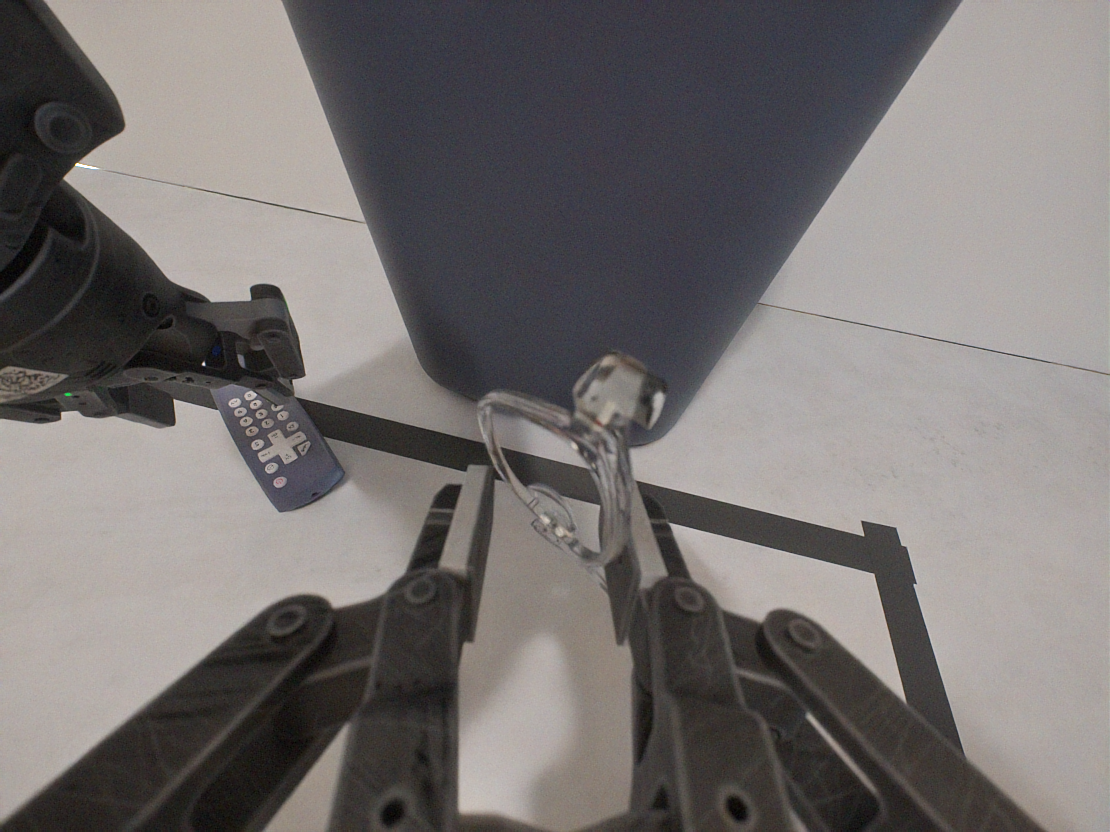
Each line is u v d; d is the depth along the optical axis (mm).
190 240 444
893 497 344
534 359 262
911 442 380
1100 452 396
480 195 178
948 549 322
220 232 456
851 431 381
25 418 190
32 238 109
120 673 230
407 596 67
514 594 273
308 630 62
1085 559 329
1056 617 300
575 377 264
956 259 397
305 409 338
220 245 444
